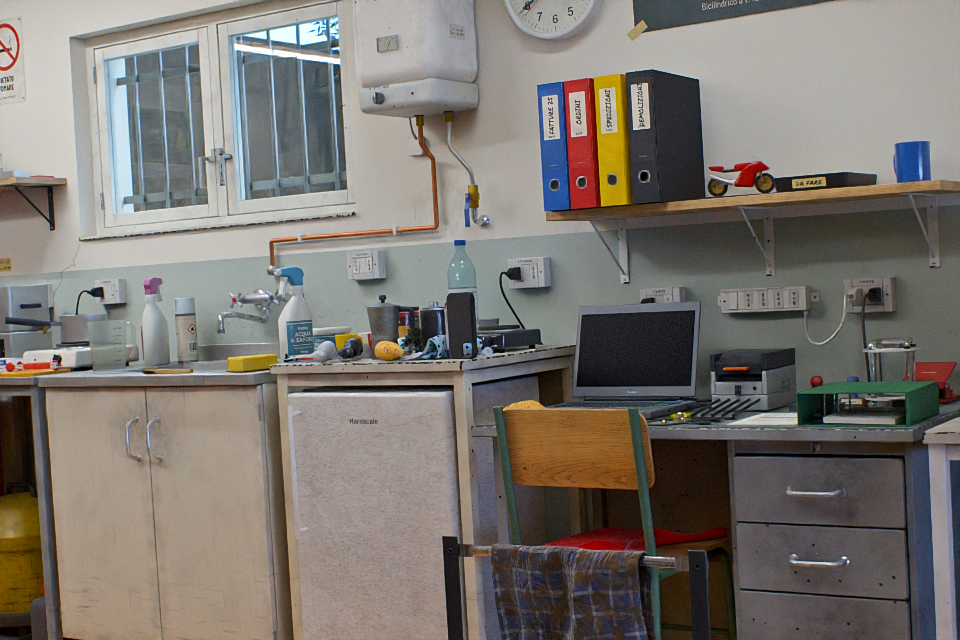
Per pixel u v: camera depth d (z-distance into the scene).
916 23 3.412
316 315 4.454
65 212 5.044
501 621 2.061
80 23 4.953
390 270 4.291
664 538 3.410
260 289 4.566
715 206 3.457
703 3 3.700
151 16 4.767
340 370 3.671
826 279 3.568
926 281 3.434
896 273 3.473
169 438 4.015
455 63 3.939
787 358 3.452
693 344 3.537
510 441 3.335
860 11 3.484
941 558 2.818
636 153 3.503
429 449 3.532
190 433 3.970
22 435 5.178
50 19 5.034
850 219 3.527
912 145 3.295
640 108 3.491
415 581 3.577
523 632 2.045
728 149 3.690
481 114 4.088
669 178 3.533
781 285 3.633
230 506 3.905
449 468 3.509
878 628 2.957
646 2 3.789
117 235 4.892
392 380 3.615
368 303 4.342
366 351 4.013
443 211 4.177
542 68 3.973
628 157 3.541
